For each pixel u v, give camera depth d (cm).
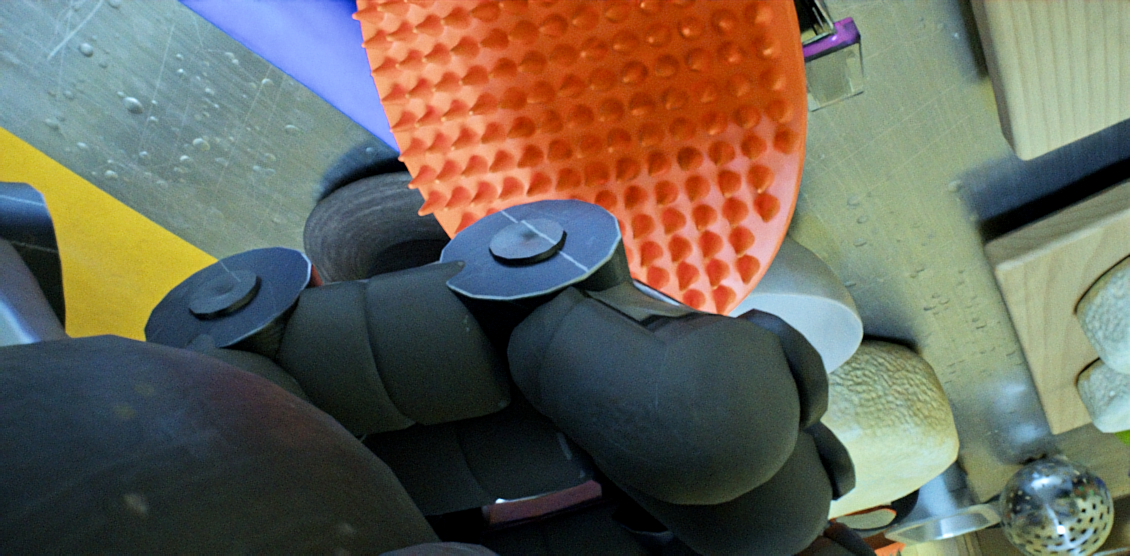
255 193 24.1
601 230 5.1
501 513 6.8
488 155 14.8
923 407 32.3
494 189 15.0
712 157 13.3
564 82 13.5
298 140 22.1
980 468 63.7
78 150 21.7
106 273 177.2
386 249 23.6
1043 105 18.3
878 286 31.2
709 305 14.8
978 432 52.5
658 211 14.3
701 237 14.3
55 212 154.3
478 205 14.5
